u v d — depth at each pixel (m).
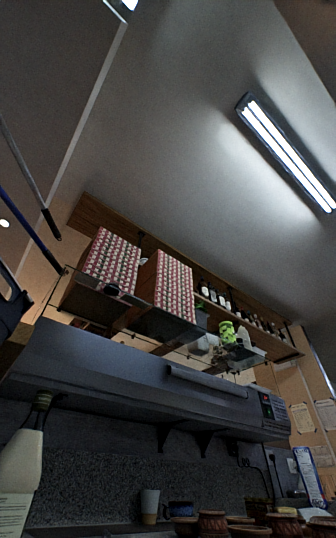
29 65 1.169
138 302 1.226
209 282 2.407
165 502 0.961
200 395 1.101
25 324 0.550
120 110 1.467
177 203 1.936
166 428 1.137
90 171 1.757
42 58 1.149
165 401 0.983
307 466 1.191
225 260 2.404
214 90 1.382
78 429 0.945
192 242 2.239
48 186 1.642
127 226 2.067
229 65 1.299
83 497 0.808
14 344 0.521
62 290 2.843
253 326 2.408
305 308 2.996
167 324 1.399
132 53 1.273
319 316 3.124
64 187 1.857
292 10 1.407
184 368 1.134
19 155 0.768
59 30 1.076
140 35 1.221
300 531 0.548
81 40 1.099
